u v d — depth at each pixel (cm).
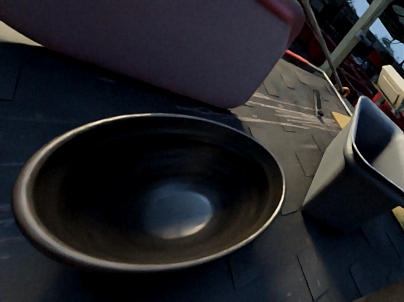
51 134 13.3
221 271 15.2
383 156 35.2
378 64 541.3
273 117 32.2
